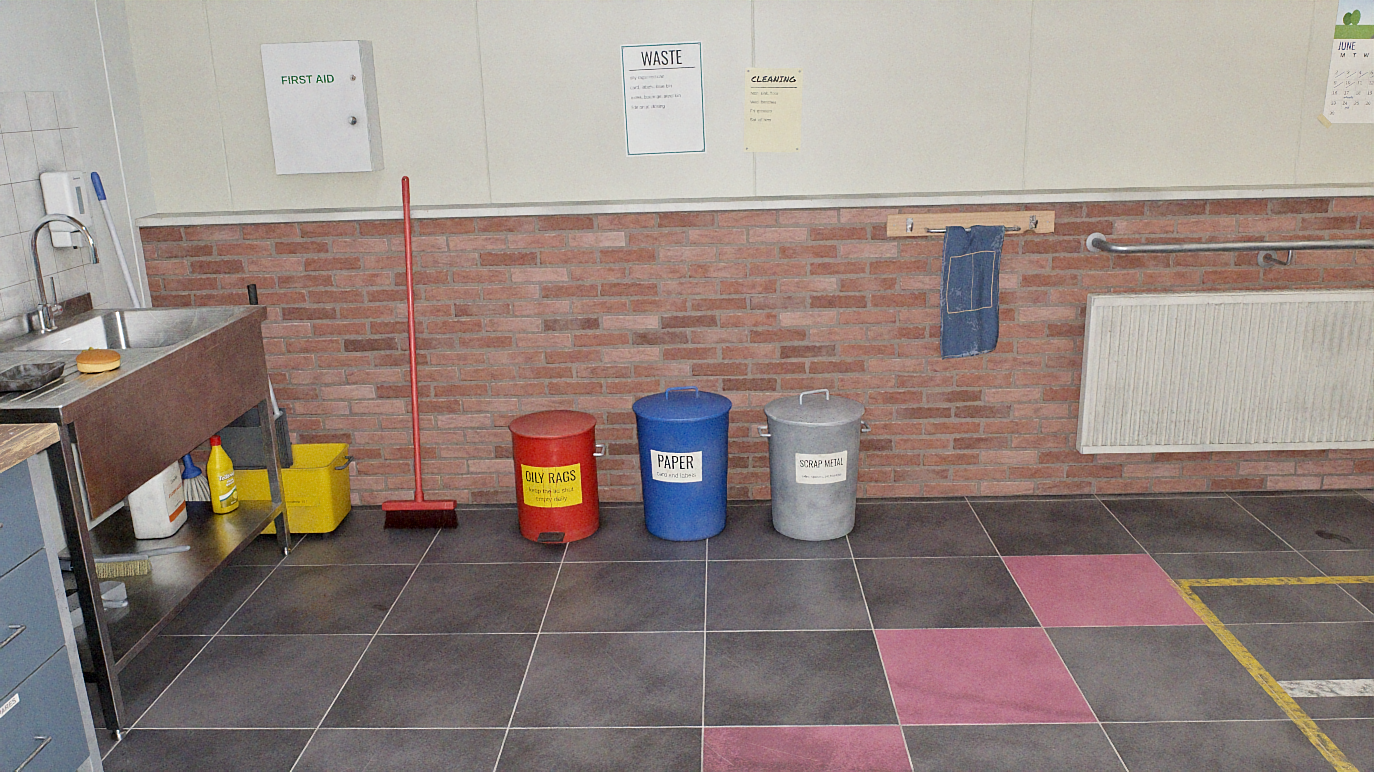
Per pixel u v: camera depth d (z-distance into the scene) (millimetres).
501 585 3563
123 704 2916
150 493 3462
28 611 2291
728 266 3973
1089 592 3388
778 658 3060
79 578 2621
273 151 3905
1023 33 3854
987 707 2788
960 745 2632
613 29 3897
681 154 4013
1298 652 2995
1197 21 3823
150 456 2889
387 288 4041
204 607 3465
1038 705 2789
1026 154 3974
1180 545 3701
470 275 4015
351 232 3983
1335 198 3835
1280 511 3956
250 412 4102
